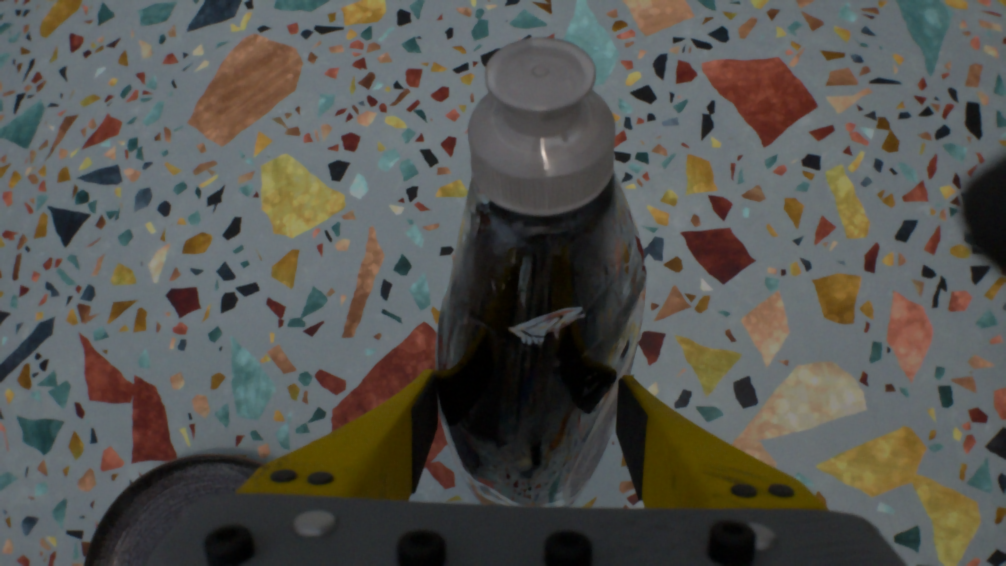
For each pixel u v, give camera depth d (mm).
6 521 454
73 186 514
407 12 522
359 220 484
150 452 458
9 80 547
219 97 520
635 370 443
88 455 461
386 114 502
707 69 489
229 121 513
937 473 410
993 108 464
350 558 78
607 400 205
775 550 81
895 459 415
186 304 481
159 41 539
